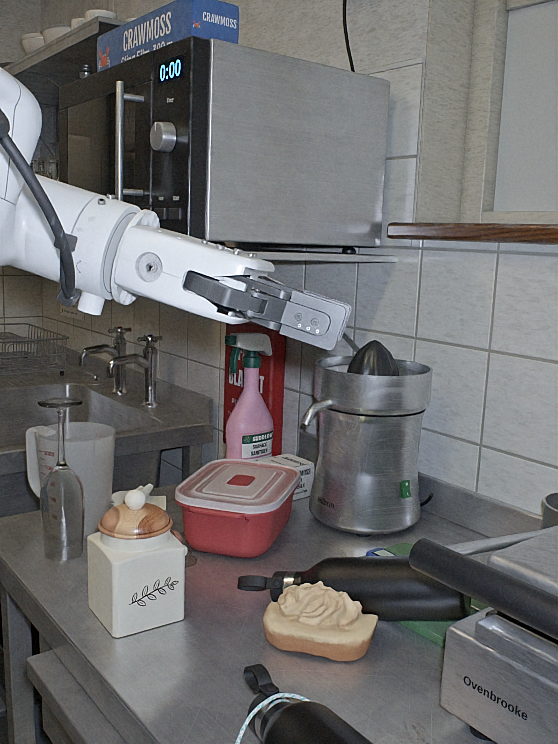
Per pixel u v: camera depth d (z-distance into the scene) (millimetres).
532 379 1054
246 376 1287
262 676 646
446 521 1164
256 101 1037
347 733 523
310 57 1389
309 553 1025
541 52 1158
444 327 1178
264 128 1053
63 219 522
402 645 795
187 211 1002
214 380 1749
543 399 1042
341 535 1093
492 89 1204
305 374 1471
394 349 1270
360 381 1036
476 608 838
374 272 1292
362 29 1274
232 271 493
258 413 1292
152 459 1698
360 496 1073
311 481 1252
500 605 523
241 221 1056
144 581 792
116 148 1064
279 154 1077
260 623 830
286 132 1078
